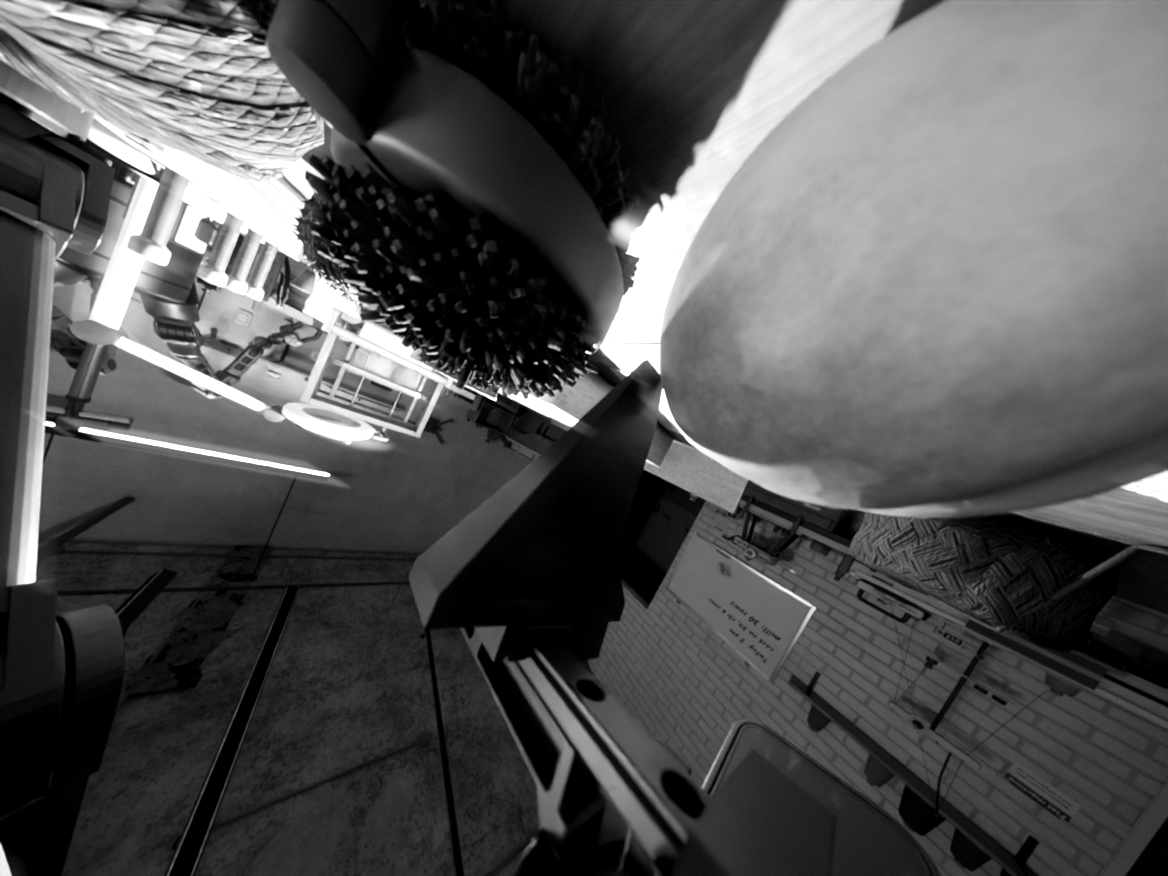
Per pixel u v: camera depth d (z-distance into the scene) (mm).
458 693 2310
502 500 60
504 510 56
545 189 55
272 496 2626
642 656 2394
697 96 59
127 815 1209
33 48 54
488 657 74
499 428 3686
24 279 124
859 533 238
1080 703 1101
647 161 76
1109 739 1045
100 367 1265
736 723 95
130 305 1858
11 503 105
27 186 132
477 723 2170
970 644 1311
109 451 2006
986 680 1254
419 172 52
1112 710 1057
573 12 56
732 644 1954
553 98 56
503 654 57
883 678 1458
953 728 1274
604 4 53
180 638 1797
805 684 1653
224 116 67
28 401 115
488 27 54
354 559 3116
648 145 72
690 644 2155
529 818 1801
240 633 1998
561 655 60
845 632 1604
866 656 1520
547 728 55
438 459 3440
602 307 78
